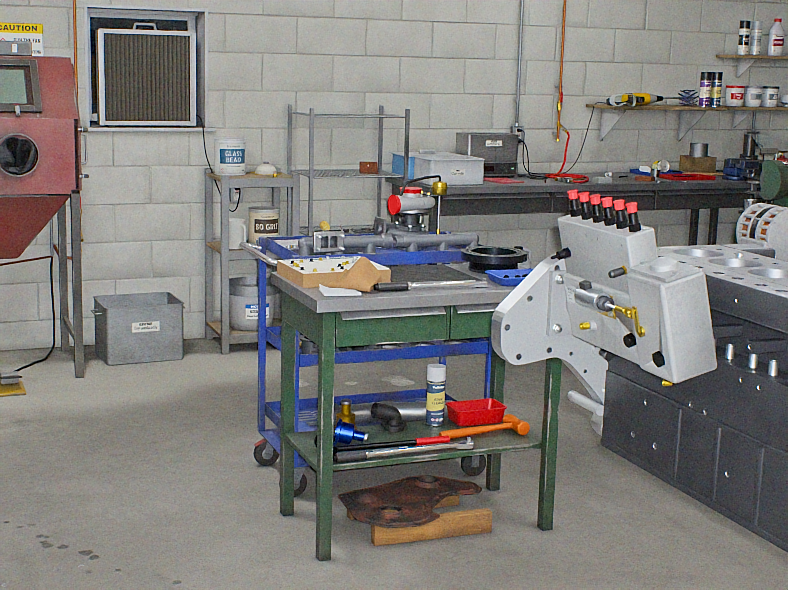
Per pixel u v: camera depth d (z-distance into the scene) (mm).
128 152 6364
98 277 6429
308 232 6360
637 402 2457
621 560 3857
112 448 4808
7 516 4084
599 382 2568
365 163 6623
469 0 6920
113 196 6377
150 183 6441
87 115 6249
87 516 4103
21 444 4827
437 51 6905
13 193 5547
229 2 6413
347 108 6768
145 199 6442
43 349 6353
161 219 6496
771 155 7916
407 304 3700
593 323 2345
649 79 7464
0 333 6293
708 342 2132
